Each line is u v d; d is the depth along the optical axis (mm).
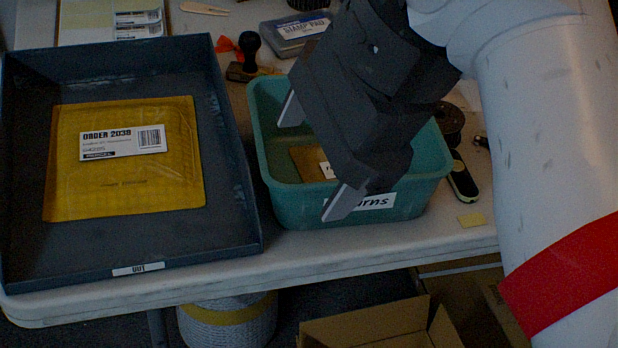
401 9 358
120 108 880
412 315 1396
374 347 1412
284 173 844
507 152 308
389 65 421
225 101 855
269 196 820
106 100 912
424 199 773
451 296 1606
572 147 287
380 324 1382
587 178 280
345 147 479
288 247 767
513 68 313
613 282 258
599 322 259
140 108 880
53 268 718
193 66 962
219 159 847
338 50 467
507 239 300
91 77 932
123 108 880
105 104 902
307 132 890
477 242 806
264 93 845
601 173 280
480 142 900
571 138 290
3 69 852
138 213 777
